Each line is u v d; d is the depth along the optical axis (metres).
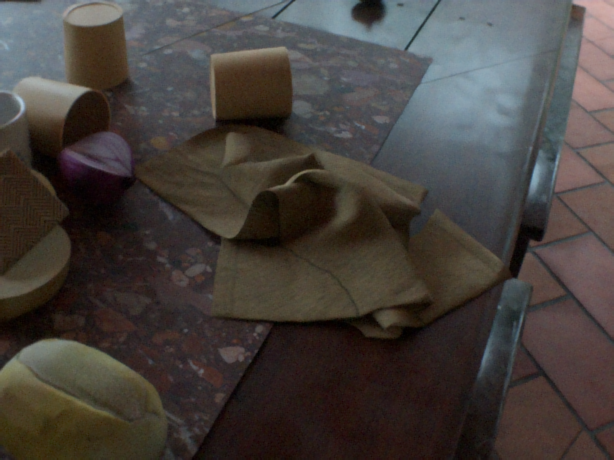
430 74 0.998
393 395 0.579
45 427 0.459
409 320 0.632
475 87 0.982
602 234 2.064
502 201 0.788
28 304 0.591
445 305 0.656
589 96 2.713
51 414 0.461
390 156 0.836
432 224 0.743
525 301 1.169
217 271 0.665
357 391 0.579
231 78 0.813
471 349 0.622
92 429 0.459
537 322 1.773
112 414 0.472
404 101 0.931
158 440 0.486
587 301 1.843
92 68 0.878
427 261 0.701
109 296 0.633
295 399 0.568
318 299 0.640
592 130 2.516
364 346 0.616
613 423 1.547
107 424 0.465
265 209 0.691
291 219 0.697
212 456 0.522
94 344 0.590
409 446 0.542
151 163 0.783
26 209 0.606
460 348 0.622
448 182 0.807
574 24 2.083
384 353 0.612
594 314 1.807
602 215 2.134
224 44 1.015
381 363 0.603
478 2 1.223
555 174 1.460
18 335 0.589
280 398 0.568
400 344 0.621
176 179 0.765
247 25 1.067
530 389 1.610
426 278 0.683
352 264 0.668
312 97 0.919
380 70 0.990
